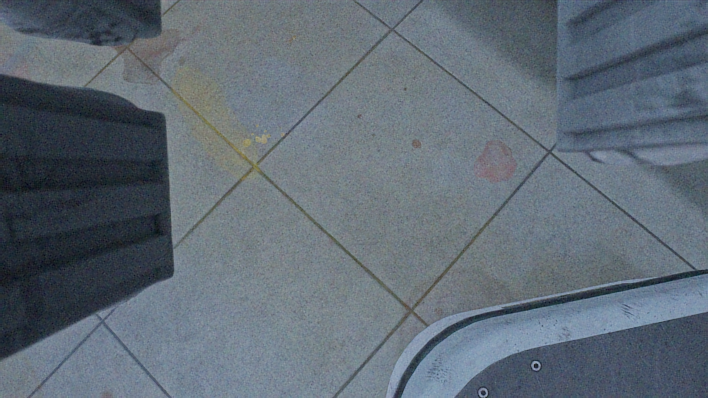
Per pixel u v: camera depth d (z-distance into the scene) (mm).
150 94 653
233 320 574
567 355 301
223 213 607
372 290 575
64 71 668
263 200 608
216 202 611
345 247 589
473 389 299
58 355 573
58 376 567
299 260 588
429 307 567
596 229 580
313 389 550
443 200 597
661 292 318
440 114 625
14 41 685
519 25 652
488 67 638
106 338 575
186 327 574
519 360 302
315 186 609
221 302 580
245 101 643
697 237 571
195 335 571
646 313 306
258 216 604
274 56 657
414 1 669
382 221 594
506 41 646
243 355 563
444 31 655
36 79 667
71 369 568
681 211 580
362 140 621
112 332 578
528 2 660
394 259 582
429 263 579
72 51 676
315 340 564
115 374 565
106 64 668
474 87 632
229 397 552
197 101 646
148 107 648
